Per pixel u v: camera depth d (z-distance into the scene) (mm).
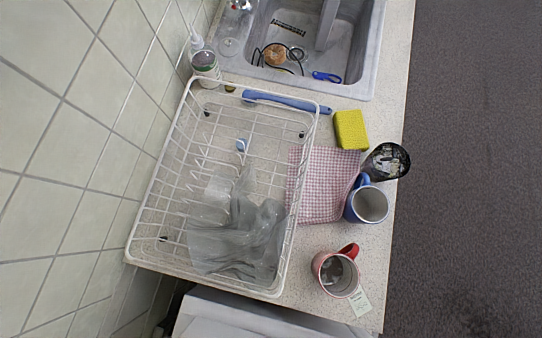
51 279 377
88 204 417
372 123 648
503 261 1388
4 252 299
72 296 430
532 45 1794
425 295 1342
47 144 321
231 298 642
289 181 598
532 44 1796
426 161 1552
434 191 1500
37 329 373
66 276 406
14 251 311
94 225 443
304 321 609
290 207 564
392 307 1326
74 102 346
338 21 952
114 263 532
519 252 1401
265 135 614
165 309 933
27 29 268
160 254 559
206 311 571
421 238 1424
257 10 761
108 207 470
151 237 526
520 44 1797
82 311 466
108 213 474
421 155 1563
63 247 386
